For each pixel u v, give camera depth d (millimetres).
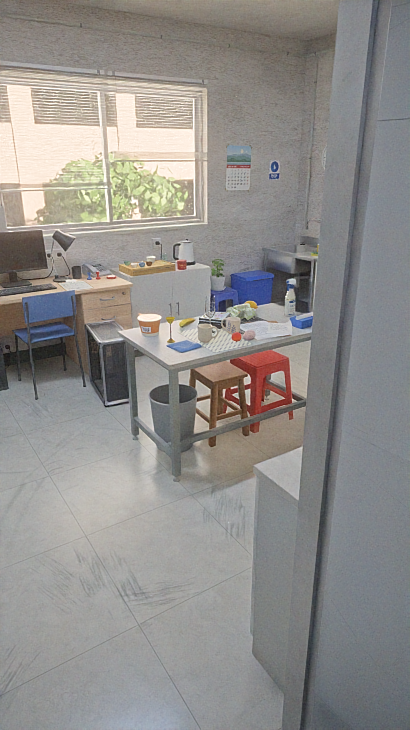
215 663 1847
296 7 4016
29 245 4109
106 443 3273
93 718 1671
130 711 1690
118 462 3067
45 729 1640
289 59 5071
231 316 3289
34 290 3933
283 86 5131
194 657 1869
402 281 750
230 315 3293
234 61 4763
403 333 769
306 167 5467
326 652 1096
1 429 3449
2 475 2946
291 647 1304
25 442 3289
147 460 3086
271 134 5232
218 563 2299
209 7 4004
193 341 2888
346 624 1025
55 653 1887
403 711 962
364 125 798
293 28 4652
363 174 818
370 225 768
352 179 824
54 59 3959
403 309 759
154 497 2748
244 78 4872
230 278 5530
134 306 4502
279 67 5039
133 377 3144
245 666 1836
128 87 4394
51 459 3101
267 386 3729
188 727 1643
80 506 2679
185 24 4414
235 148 5056
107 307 4170
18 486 2846
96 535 2472
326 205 898
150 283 4515
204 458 3105
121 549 2383
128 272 4459
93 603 2096
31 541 2437
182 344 2824
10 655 1882
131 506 2677
